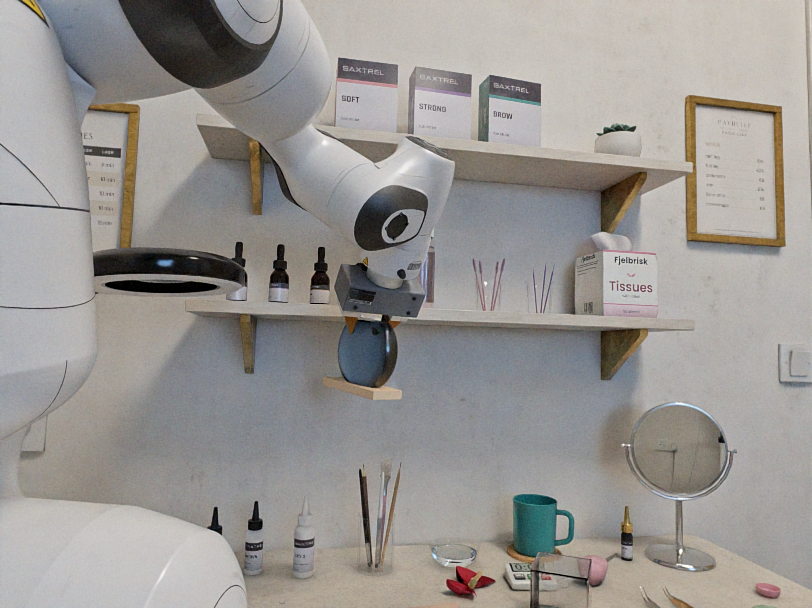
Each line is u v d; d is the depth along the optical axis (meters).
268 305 0.913
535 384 1.167
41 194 0.238
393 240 0.674
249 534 0.925
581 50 1.245
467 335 1.147
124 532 0.252
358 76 1.027
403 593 0.866
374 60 1.153
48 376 0.245
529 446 1.154
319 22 1.136
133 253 0.597
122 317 1.025
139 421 1.018
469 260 1.159
